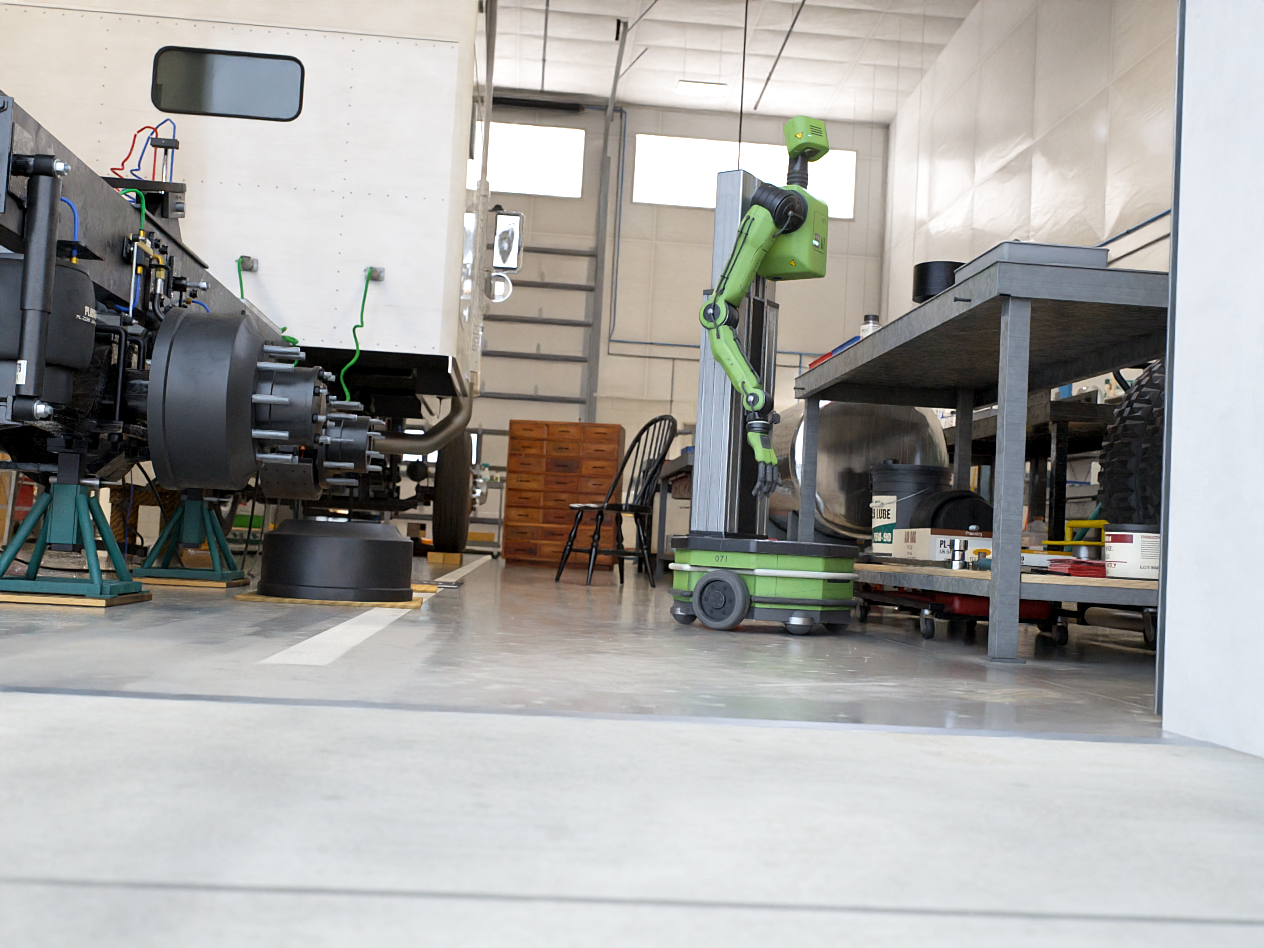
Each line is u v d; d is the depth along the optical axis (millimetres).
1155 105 11375
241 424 3227
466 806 1033
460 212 6678
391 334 6589
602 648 2729
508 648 2596
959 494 4547
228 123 6575
